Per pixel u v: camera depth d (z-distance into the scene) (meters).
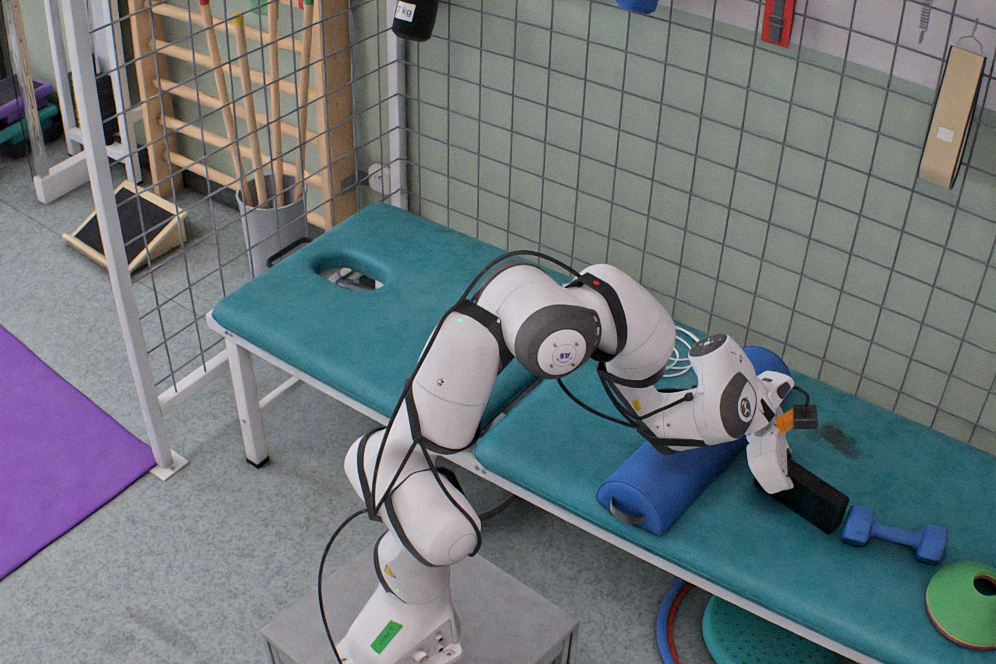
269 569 2.290
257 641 2.126
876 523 1.736
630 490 1.751
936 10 1.861
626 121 2.434
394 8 2.614
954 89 1.841
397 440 1.454
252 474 2.527
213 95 3.296
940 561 1.722
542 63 2.487
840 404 2.061
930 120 1.883
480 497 2.504
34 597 2.156
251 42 3.058
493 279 1.474
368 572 1.815
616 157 2.463
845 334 2.370
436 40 2.640
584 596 2.273
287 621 1.716
